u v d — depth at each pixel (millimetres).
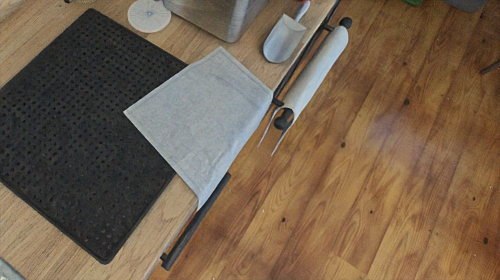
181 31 787
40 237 591
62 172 637
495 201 1593
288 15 815
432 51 1952
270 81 735
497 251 1499
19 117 680
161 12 801
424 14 2068
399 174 1638
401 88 1842
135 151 658
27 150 647
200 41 776
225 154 659
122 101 704
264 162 1649
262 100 712
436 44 1973
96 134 671
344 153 1677
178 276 1428
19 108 687
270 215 1543
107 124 681
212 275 1433
